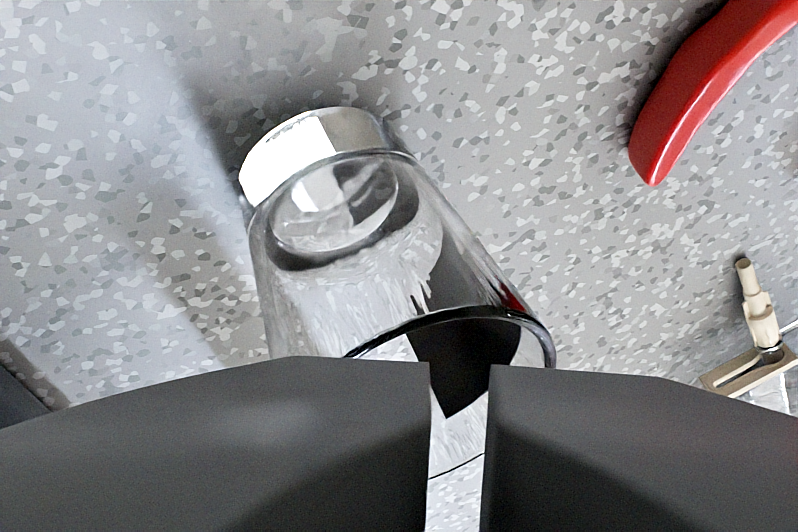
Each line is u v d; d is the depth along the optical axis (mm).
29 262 213
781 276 316
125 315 233
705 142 259
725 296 313
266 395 70
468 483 340
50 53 182
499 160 239
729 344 334
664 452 59
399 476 62
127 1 180
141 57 189
